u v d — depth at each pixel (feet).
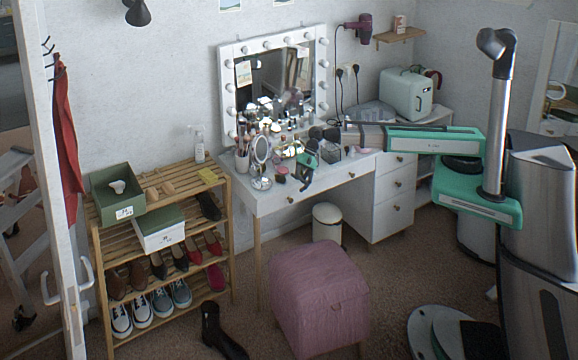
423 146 6.202
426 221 9.685
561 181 5.420
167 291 7.998
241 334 7.507
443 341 6.927
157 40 7.481
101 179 7.429
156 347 7.400
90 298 7.912
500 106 5.309
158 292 7.719
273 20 8.440
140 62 7.427
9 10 21.003
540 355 6.025
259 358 7.137
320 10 8.883
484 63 8.750
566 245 5.604
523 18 7.969
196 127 7.782
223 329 7.609
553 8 7.544
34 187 11.759
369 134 6.356
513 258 5.891
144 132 7.721
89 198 7.236
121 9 7.102
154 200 7.051
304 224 9.825
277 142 8.487
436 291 8.123
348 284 6.675
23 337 7.778
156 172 7.713
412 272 8.481
